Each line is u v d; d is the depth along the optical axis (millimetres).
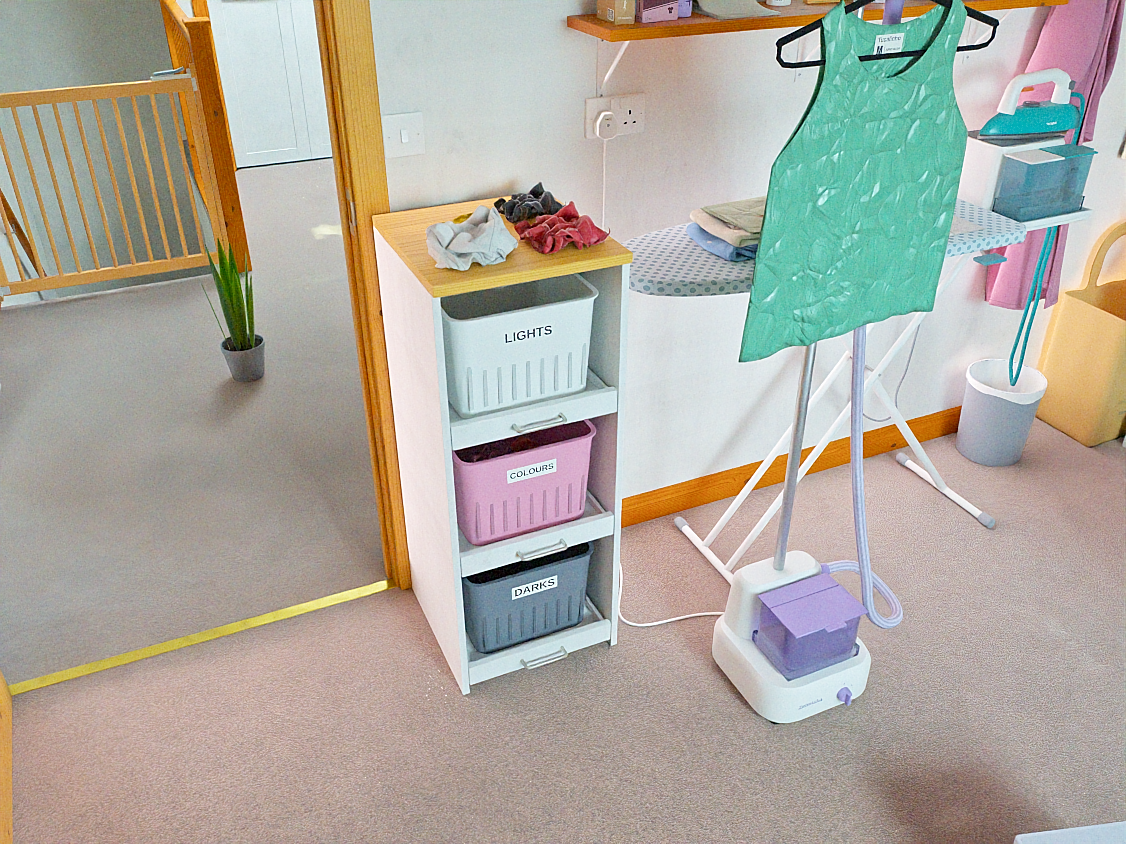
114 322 3871
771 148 2329
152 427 3173
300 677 2219
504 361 1845
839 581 2503
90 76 5874
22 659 2270
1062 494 2834
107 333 3784
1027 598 2445
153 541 2654
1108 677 2212
